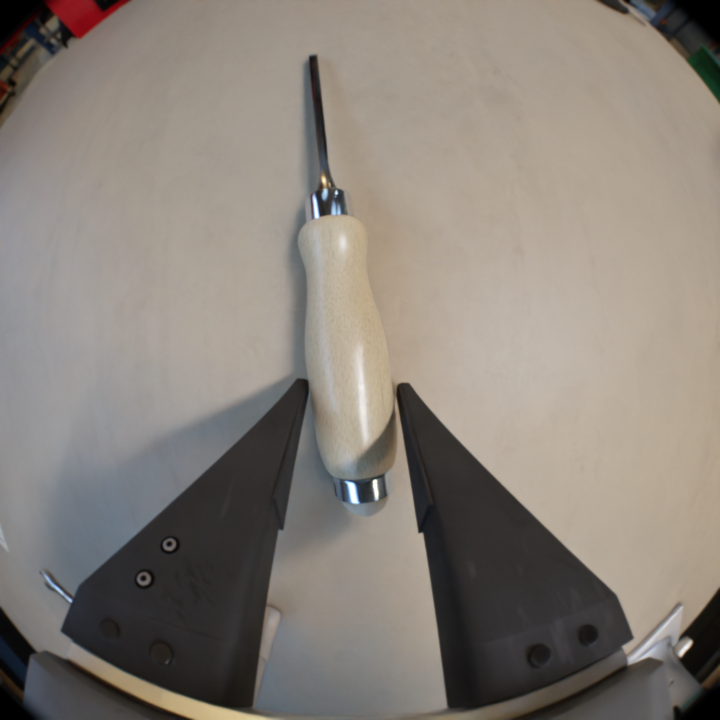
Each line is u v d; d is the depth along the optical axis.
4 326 0.127
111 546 0.133
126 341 0.128
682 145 0.121
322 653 0.136
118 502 0.132
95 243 0.126
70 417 0.130
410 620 0.135
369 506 0.104
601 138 0.123
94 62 0.116
